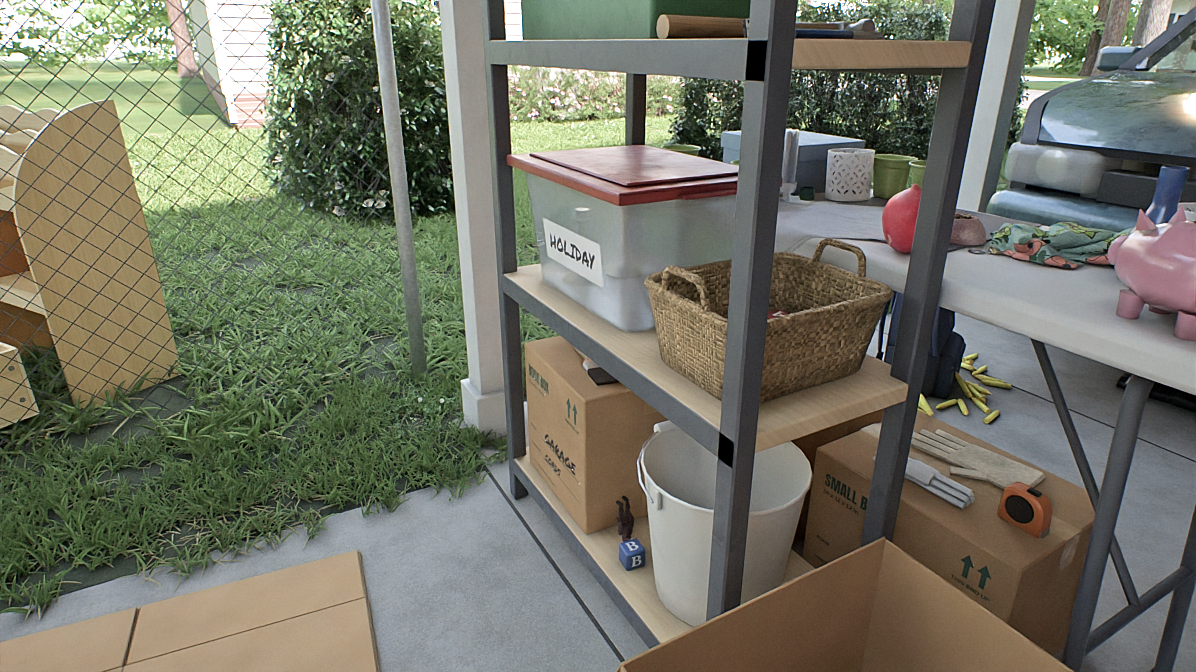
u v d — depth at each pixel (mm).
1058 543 1106
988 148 2741
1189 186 1832
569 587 1436
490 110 1377
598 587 1435
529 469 1622
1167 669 1195
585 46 1006
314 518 1599
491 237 1788
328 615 1338
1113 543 1065
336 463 1849
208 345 2478
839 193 1461
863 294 1052
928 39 6159
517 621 1348
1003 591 1079
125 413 2058
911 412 1043
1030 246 1072
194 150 6921
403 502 1696
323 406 2142
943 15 6972
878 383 1016
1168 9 9133
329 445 1898
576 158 1308
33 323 2400
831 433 1493
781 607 837
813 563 1440
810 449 1480
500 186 1422
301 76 4201
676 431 1285
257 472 1749
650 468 1232
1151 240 803
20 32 28664
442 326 2682
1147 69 2604
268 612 1345
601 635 1318
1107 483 892
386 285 3067
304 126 4544
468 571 1475
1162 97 2148
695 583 1134
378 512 1655
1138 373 792
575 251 1265
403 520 1632
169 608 1352
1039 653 748
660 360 1085
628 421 1356
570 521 1445
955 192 921
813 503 1405
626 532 1361
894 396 1008
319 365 2309
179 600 1372
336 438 1969
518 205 4583
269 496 1715
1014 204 2169
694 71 800
